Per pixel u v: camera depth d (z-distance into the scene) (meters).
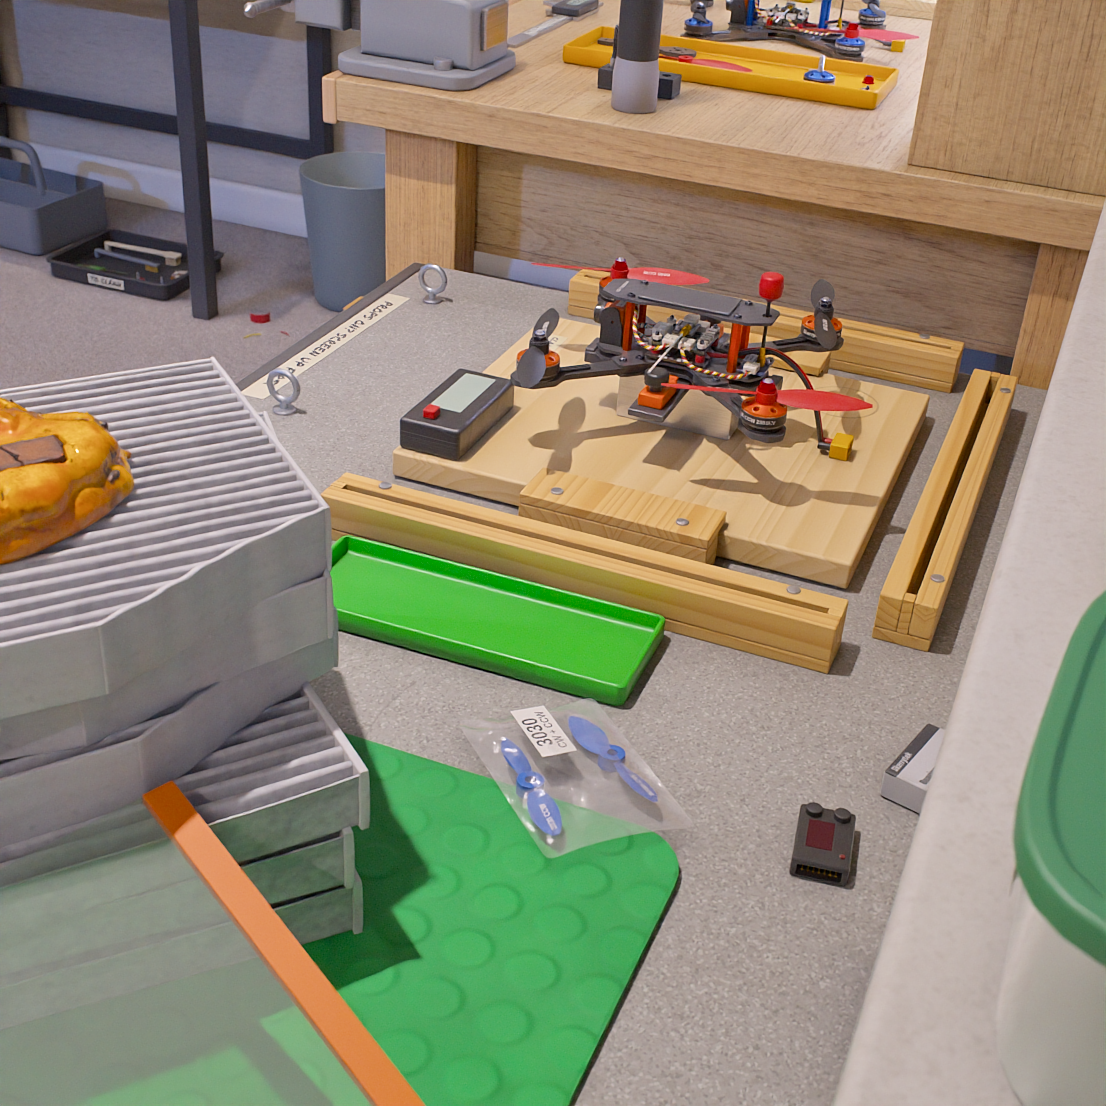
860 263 1.240
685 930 0.639
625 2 1.187
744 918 0.646
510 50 1.333
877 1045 0.347
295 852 0.582
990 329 1.224
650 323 1.034
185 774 0.580
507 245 1.358
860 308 1.258
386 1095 0.485
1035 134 1.097
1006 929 0.381
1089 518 0.569
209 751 0.584
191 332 3.014
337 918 0.614
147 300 3.143
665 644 0.821
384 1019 0.583
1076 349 0.711
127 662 0.525
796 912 0.651
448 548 0.864
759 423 0.893
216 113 3.470
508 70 1.320
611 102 1.235
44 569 0.538
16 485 0.538
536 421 1.003
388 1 1.258
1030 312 1.159
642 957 0.624
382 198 2.993
